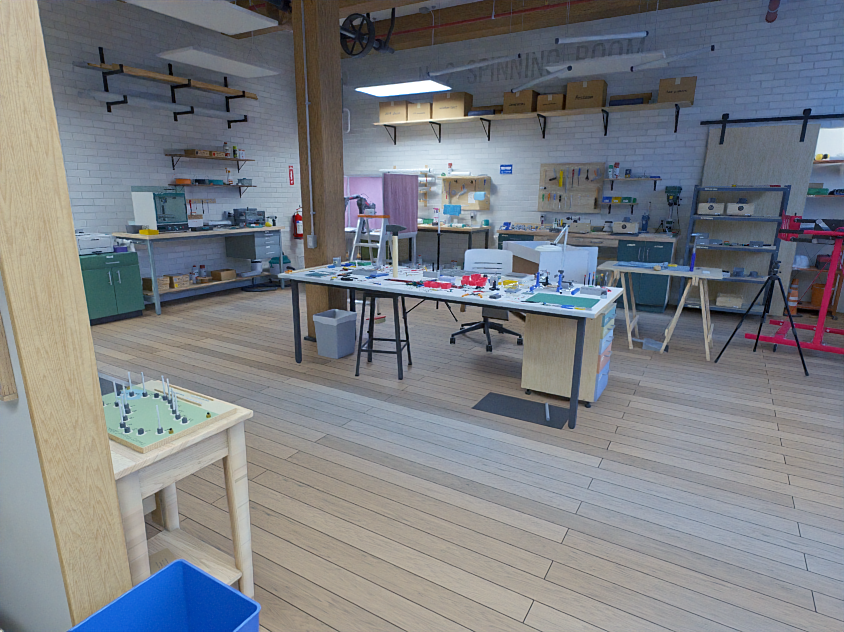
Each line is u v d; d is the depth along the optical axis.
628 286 6.153
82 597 1.155
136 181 5.946
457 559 1.973
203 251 6.842
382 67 8.000
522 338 4.755
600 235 6.172
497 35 6.990
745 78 5.703
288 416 3.202
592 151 6.683
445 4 6.421
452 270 4.107
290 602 1.759
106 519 1.177
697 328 5.414
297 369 4.042
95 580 1.175
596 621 1.696
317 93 4.176
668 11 5.936
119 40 5.577
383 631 1.648
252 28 4.430
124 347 4.553
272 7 4.754
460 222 7.881
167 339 4.809
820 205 6.109
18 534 1.233
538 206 7.170
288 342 4.756
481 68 7.201
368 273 3.926
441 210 8.005
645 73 6.187
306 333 5.061
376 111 8.225
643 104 5.955
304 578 1.868
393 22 5.797
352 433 2.987
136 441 1.348
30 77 0.937
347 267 4.361
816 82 5.405
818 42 5.330
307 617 1.698
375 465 2.641
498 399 3.491
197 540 1.842
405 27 6.862
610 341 3.313
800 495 2.422
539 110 6.596
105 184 5.657
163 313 5.808
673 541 2.090
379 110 7.799
